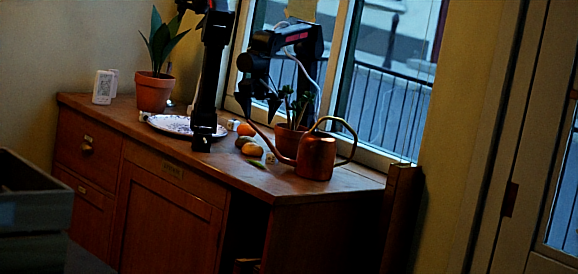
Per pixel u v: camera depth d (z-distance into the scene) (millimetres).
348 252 3032
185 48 3844
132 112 3489
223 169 2924
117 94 3766
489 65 2796
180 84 3871
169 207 3139
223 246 2937
